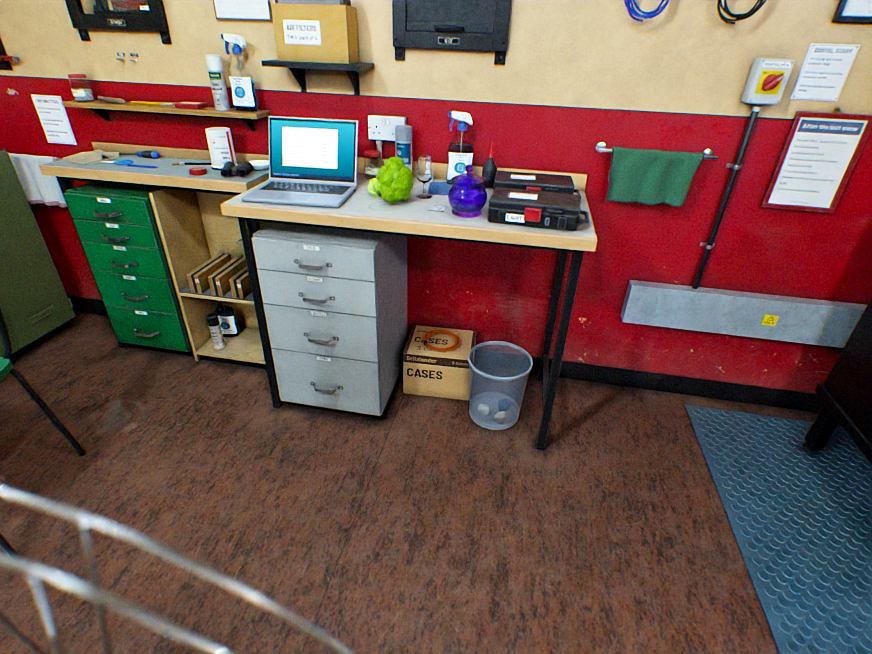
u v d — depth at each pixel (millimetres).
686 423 2066
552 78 1694
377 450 1878
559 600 1398
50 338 2471
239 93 1841
